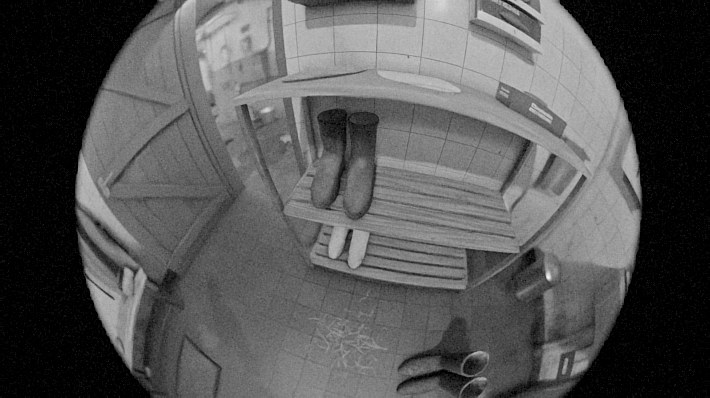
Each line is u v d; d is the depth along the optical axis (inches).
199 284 33.79
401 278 35.77
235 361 22.21
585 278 11.71
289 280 38.67
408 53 16.84
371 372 24.69
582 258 14.90
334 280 39.29
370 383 22.84
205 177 40.88
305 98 23.52
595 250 10.59
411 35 14.75
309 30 16.02
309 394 20.18
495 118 8.70
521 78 12.82
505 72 13.57
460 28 11.73
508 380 15.12
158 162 23.28
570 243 20.89
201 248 41.86
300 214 23.75
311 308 34.42
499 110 9.91
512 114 10.28
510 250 18.99
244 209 53.56
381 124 25.98
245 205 54.79
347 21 14.65
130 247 16.25
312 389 21.19
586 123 8.74
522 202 28.04
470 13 9.24
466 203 25.98
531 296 26.27
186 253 35.46
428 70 17.90
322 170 24.44
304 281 38.77
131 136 12.11
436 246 40.82
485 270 38.84
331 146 24.02
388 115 24.57
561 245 24.50
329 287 38.07
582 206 17.75
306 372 24.01
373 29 15.16
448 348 26.72
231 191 54.46
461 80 17.36
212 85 91.98
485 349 24.25
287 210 24.20
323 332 30.81
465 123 21.81
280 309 33.54
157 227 25.07
